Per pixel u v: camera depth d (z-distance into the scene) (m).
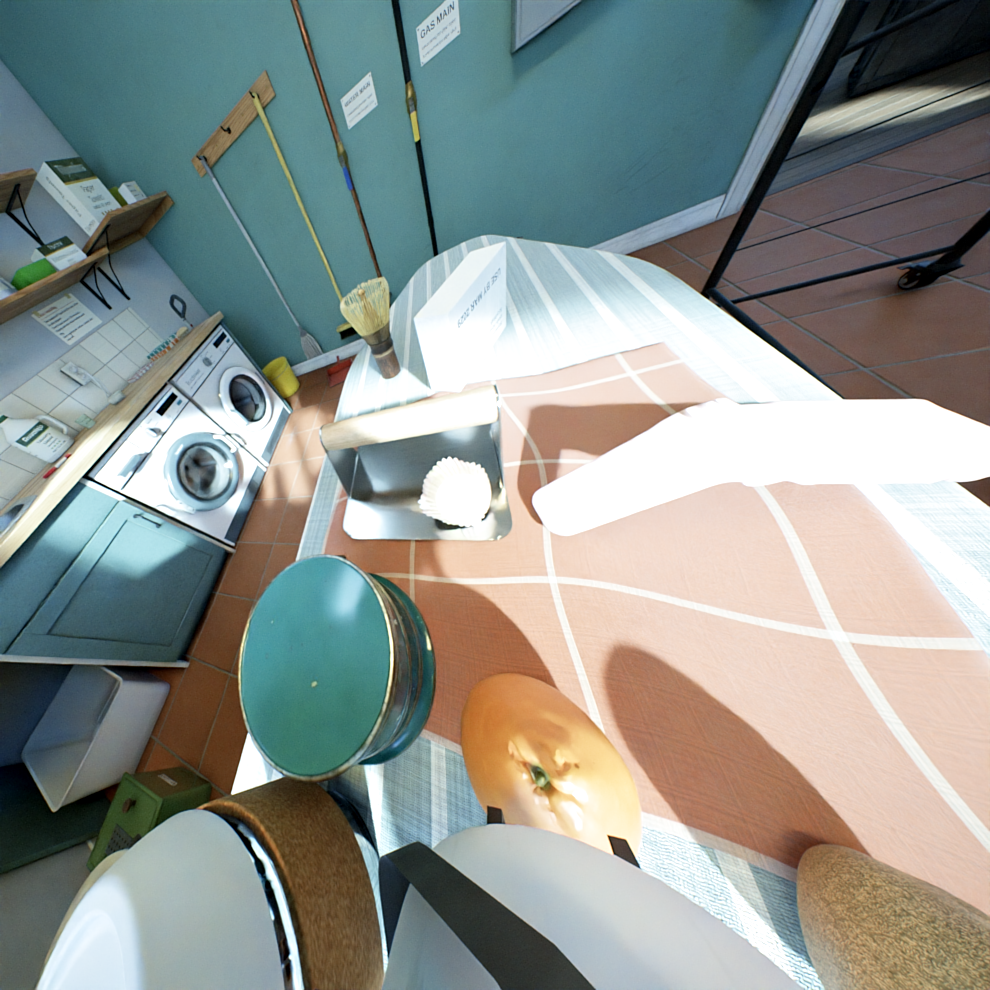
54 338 1.430
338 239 1.712
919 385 0.699
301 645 0.141
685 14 0.963
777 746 0.101
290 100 1.297
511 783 0.095
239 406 2.150
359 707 0.114
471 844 0.057
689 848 0.098
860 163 1.143
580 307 0.277
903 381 0.716
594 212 1.398
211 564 1.420
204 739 1.038
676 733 0.112
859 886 0.070
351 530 0.244
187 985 0.059
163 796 0.802
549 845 0.053
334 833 0.107
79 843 0.912
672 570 0.139
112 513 1.066
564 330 0.269
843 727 0.097
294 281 1.973
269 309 2.190
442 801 0.131
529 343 0.282
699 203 1.305
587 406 0.211
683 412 0.128
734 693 0.111
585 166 1.282
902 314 0.796
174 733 1.110
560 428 0.212
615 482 0.145
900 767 0.089
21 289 1.273
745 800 0.097
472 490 0.174
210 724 1.061
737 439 0.112
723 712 0.110
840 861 0.074
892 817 0.085
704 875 0.094
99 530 1.024
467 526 0.195
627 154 1.231
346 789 0.150
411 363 0.364
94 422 1.415
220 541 1.553
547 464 0.200
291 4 1.096
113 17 1.205
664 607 0.133
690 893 0.093
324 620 0.143
